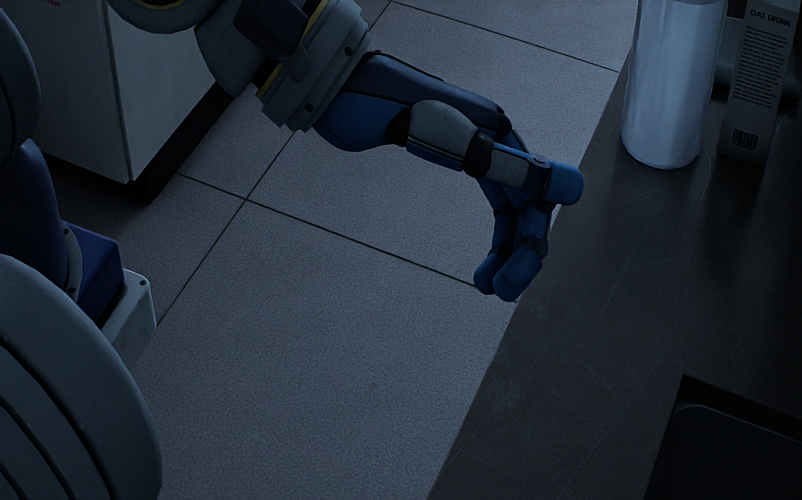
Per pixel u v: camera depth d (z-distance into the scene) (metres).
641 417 1.086
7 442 0.290
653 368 1.126
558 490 1.032
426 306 2.429
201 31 0.522
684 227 1.258
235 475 2.143
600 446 1.064
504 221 0.590
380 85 0.538
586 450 1.061
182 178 2.684
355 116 0.540
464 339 2.371
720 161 1.333
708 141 1.356
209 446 2.185
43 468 0.295
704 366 1.128
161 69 2.505
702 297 1.189
